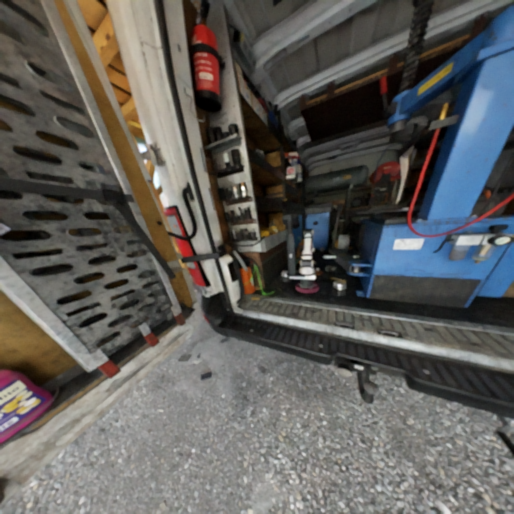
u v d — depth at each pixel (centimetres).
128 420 85.4
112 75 147.9
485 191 72.8
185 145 61.1
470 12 82.0
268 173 117.7
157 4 44.0
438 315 78.1
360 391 67.5
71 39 37.2
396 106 74.6
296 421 77.8
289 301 105.6
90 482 65.1
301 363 107.5
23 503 61.7
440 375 58.4
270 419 79.2
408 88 71.9
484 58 46.2
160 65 52.5
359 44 96.3
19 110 32.0
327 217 209.6
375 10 80.5
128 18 45.0
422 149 171.0
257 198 99.3
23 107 31.9
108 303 40.0
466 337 64.7
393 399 82.4
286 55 91.2
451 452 62.7
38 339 36.9
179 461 68.5
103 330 39.7
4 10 23.7
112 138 45.8
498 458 60.4
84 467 69.6
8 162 25.4
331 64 107.1
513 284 82.6
